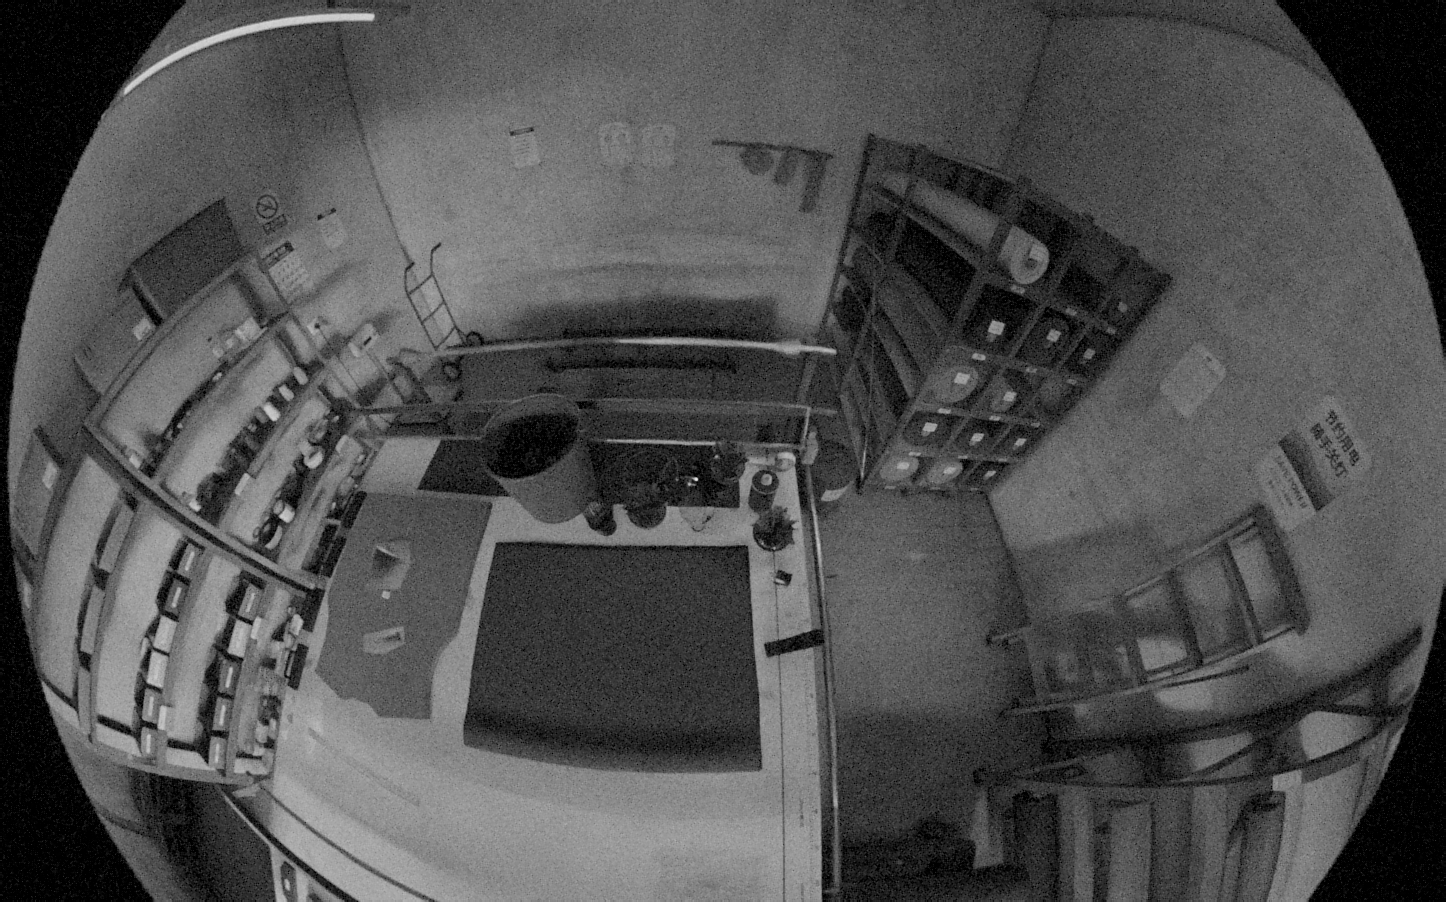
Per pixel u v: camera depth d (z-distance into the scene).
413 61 0.791
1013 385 1.688
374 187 1.389
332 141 0.849
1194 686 0.529
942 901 0.540
